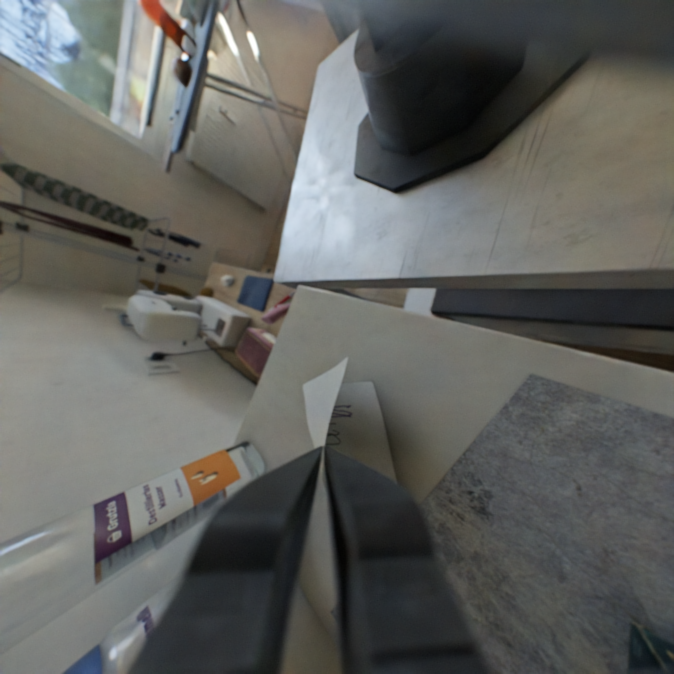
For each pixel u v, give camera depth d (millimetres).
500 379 138
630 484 104
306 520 70
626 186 126
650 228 119
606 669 105
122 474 310
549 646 117
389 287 265
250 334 581
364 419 194
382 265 223
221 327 668
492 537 135
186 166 1305
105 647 132
